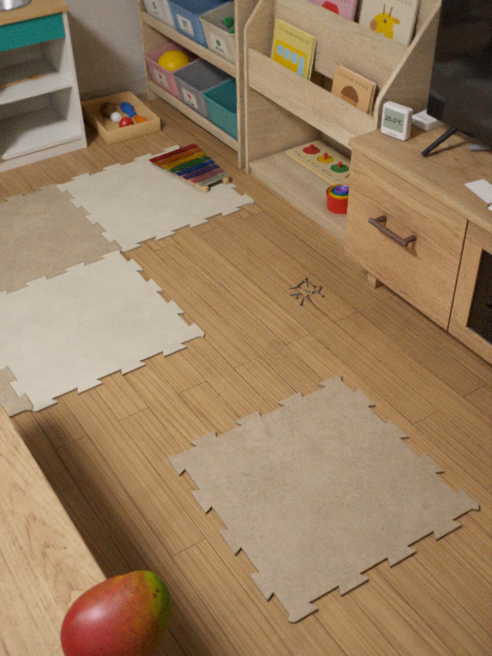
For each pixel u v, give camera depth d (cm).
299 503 162.5
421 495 163.6
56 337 202.6
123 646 89.4
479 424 179.1
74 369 193.5
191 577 151.0
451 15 172.9
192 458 171.9
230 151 276.7
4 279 221.4
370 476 167.5
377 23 211.2
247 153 259.5
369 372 192.4
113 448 175.4
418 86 200.7
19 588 104.4
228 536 156.8
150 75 301.6
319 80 259.5
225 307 212.0
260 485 166.1
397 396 186.1
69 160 273.6
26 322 207.2
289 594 147.1
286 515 160.3
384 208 191.7
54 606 102.4
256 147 260.1
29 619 101.1
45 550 108.8
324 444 174.3
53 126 280.9
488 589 148.1
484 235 167.0
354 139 192.4
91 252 230.6
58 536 110.4
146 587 92.0
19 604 102.7
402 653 139.0
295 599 146.3
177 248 232.9
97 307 211.5
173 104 291.9
